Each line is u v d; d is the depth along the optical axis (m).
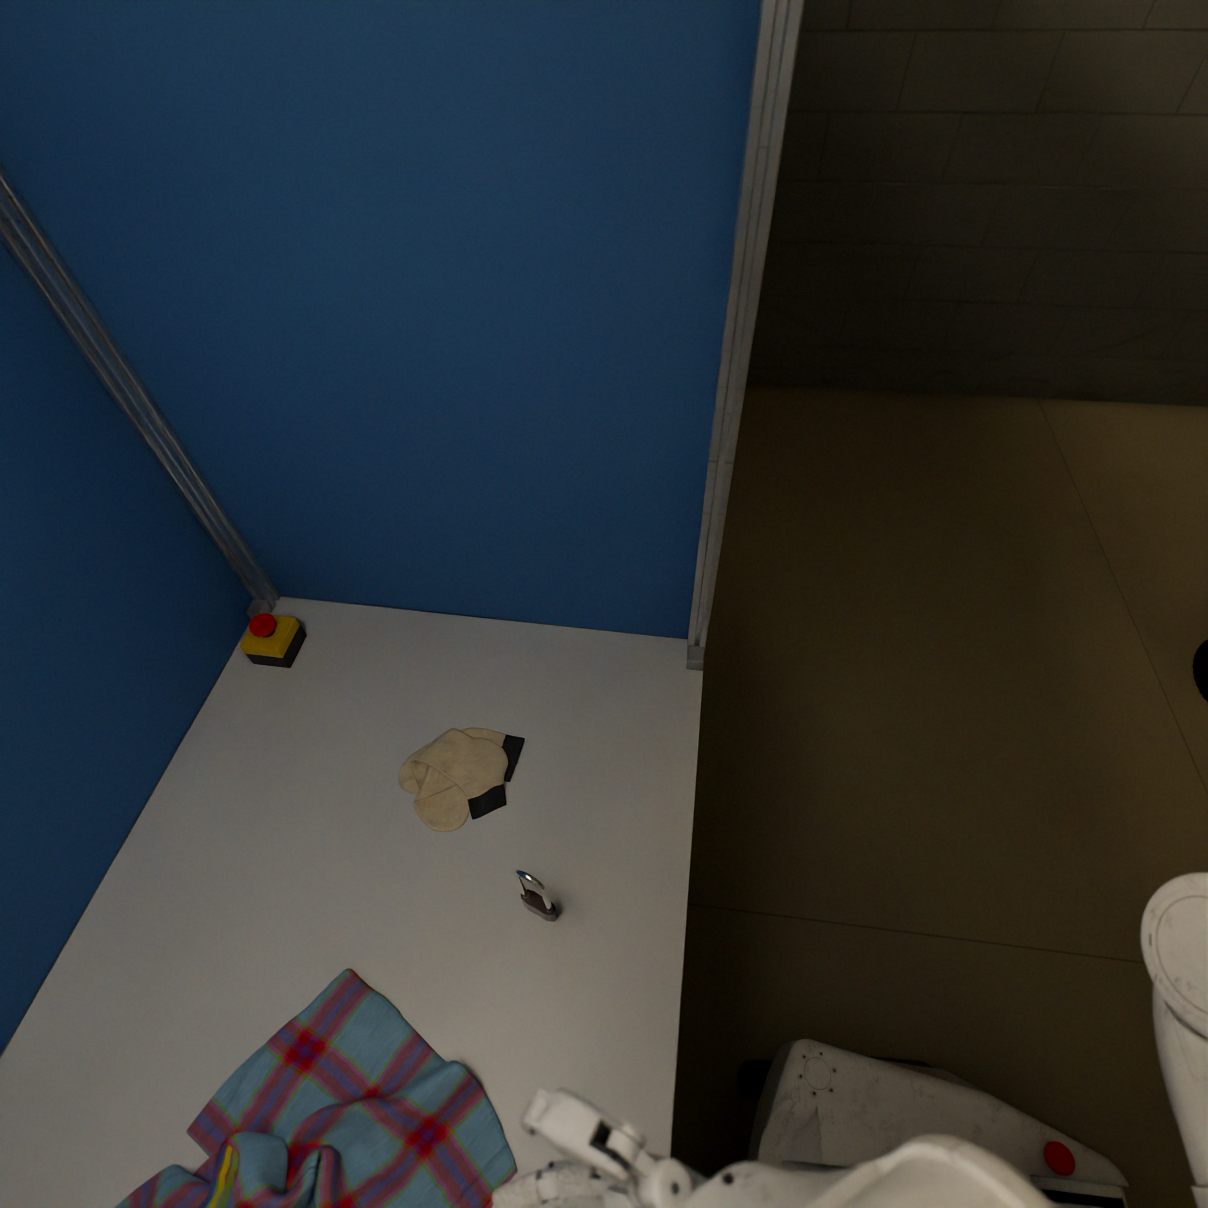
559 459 0.890
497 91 0.579
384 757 1.042
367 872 0.937
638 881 0.920
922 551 2.315
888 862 1.691
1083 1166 1.044
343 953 0.876
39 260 0.740
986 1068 1.428
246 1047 0.816
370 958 0.871
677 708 1.080
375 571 1.143
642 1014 0.824
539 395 0.816
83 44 0.598
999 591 2.200
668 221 0.640
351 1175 0.730
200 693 1.102
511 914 0.899
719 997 1.522
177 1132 0.767
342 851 0.956
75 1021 0.837
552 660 1.142
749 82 0.548
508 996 0.840
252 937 0.891
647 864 0.933
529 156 0.615
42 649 0.821
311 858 0.951
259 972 0.865
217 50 0.586
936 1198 0.201
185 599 1.048
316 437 0.924
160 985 0.859
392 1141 0.735
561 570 1.068
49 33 0.595
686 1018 1.500
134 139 0.654
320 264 0.726
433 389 0.832
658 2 0.518
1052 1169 1.034
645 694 1.097
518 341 0.763
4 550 0.763
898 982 1.530
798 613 2.170
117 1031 0.830
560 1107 0.299
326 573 1.169
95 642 0.894
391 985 0.852
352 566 1.142
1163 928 0.437
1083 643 2.069
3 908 0.803
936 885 1.654
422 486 0.967
